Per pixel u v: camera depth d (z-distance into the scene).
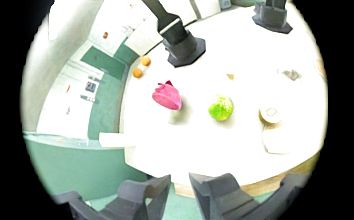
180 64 0.308
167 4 1.091
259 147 0.107
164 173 0.221
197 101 0.236
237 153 0.135
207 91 0.226
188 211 0.236
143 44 2.079
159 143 0.270
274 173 0.057
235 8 0.927
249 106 0.148
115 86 2.448
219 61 0.225
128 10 1.172
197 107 0.230
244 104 0.157
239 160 0.126
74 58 1.110
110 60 2.385
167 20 0.182
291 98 0.073
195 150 0.196
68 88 0.999
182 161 0.194
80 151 0.290
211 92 0.218
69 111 0.973
